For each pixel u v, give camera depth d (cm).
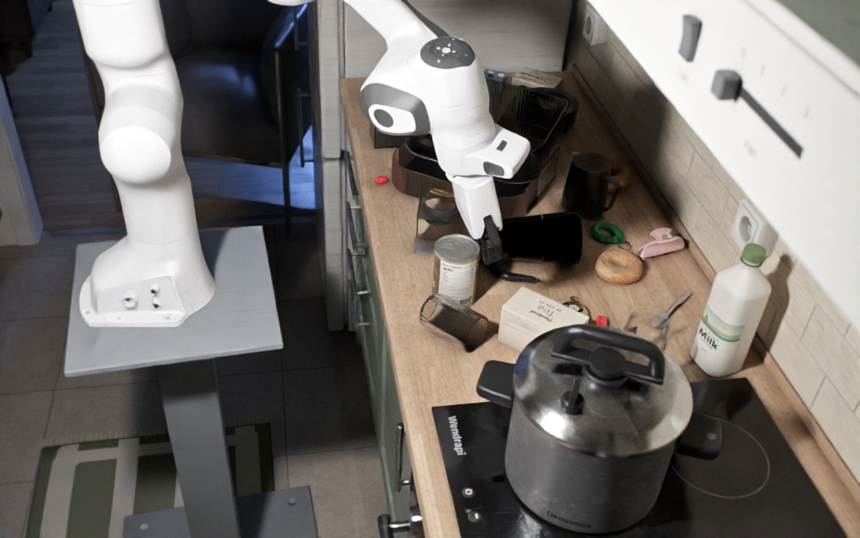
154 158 119.8
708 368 139.1
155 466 232.2
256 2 320.5
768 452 127.0
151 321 142.1
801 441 129.8
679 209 170.5
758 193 55.4
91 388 253.5
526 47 221.7
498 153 117.8
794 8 51.5
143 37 116.9
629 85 190.5
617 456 103.1
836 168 47.4
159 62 124.2
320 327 279.0
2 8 400.1
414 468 124.0
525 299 140.7
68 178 339.0
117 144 117.9
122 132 117.7
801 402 133.2
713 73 60.0
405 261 159.4
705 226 160.5
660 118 176.2
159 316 143.1
